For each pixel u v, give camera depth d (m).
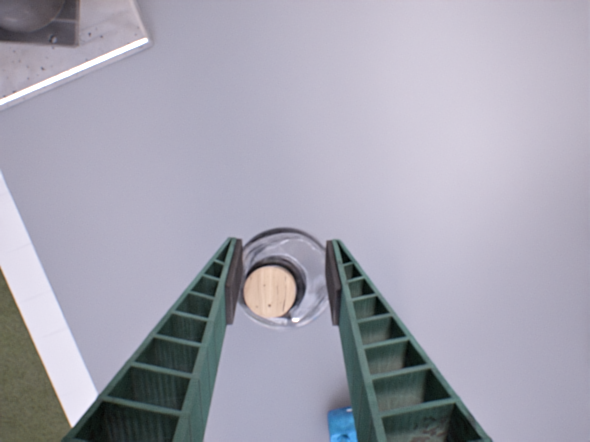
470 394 0.319
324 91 0.307
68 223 0.318
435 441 0.087
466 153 0.307
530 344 0.315
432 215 0.311
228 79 0.308
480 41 0.302
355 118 0.307
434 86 0.305
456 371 0.318
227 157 0.312
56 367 0.329
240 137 0.310
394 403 0.094
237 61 0.307
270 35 0.305
